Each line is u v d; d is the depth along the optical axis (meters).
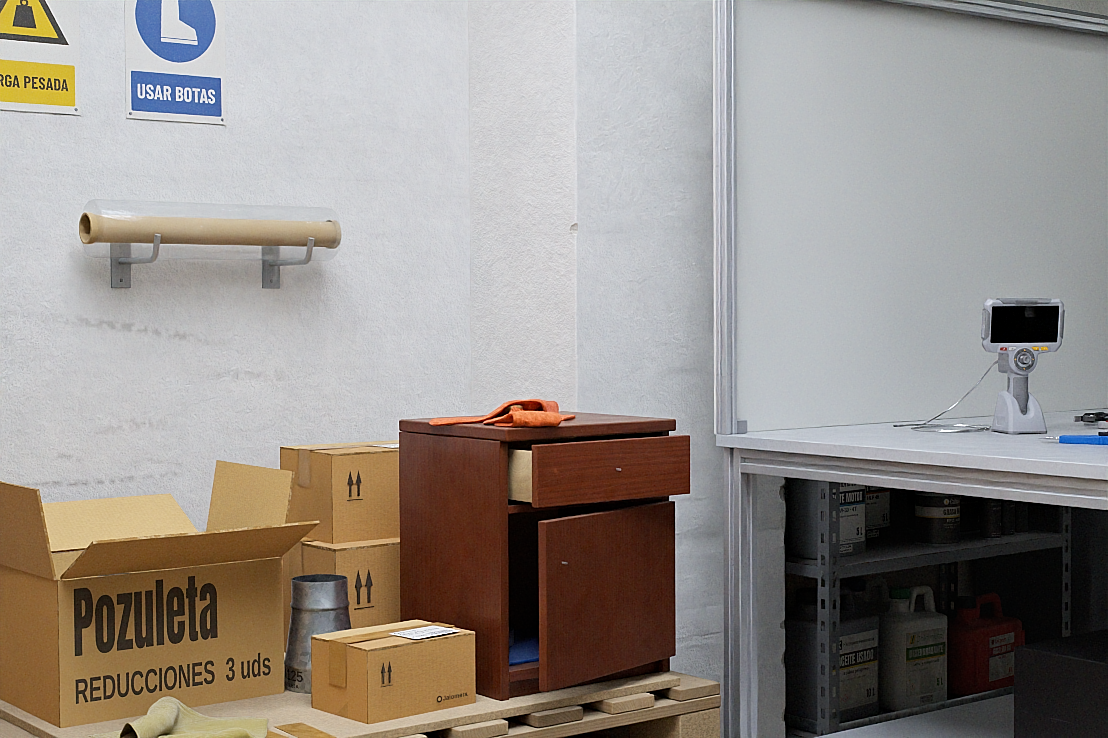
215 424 3.432
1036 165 4.011
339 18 3.581
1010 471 2.859
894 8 3.702
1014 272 3.972
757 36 3.459
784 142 3.512
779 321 3.517
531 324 3.629
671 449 3.038
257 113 3.471
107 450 3.295
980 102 3.883
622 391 3.592
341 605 3.011
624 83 3.574
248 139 3.460
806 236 3.558
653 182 3.629
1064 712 3.013
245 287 3.465
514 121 3.657
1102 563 4.519
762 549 3.853
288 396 3.531
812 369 3.579
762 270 3.484
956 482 2.974
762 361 3.491
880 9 3.676
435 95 3.732
